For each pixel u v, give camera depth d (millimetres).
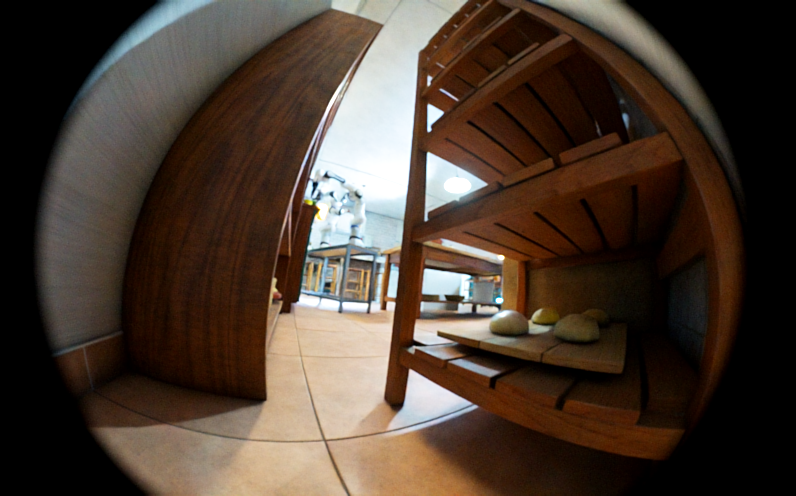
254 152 317
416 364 309
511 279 723
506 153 454
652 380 65
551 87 218
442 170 3959
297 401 294
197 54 133
